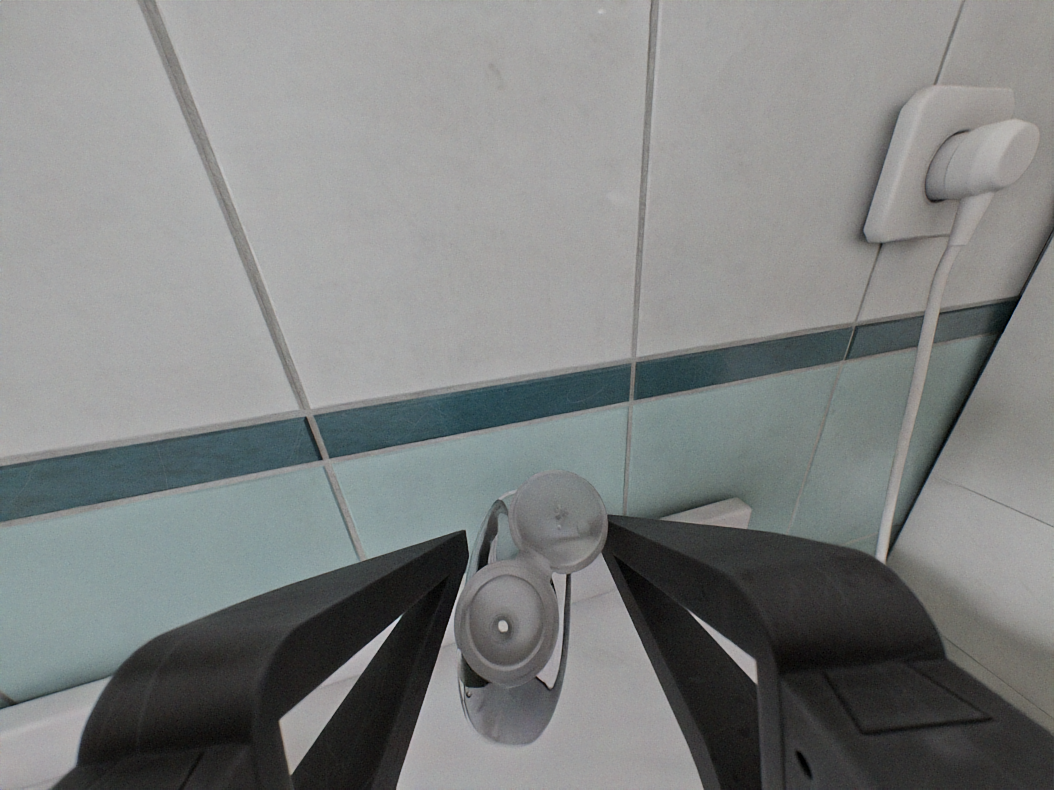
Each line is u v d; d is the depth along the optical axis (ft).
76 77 0.399
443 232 0.560
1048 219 0.952
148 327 0.503
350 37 0.447
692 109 0.593
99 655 0.675
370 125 0.485
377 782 0.190
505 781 0.616
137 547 0.617
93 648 0.667
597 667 0.767
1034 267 1.021
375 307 0.574
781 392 0.926
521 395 0.709
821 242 0.774
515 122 0.530
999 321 1.066
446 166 0.527
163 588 0.659
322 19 0.434
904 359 1.018
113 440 0.546
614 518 0.325
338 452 0.648
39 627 0.624
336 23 0.439
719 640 0.803
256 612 0.166
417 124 0.498
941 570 1.299
